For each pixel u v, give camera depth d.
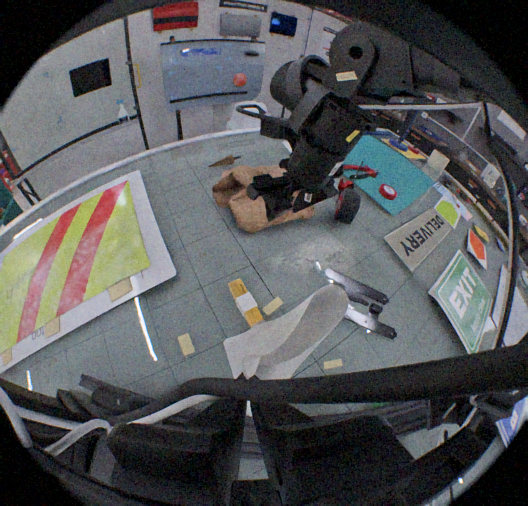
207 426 0.050
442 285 0.359
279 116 2.572
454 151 1.712
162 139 1.993
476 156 1.448
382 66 0.083
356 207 0.380
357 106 0.159
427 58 0.057
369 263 0.394
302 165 0.206
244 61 1.370
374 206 0.513
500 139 1.018
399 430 0.189
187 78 1.281
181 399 0.061
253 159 0.573
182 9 0.784
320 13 1.233
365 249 0.415
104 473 0.055
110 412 0.091
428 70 0.062
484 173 1.321
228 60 1.299
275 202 0.219
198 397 0.058
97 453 0.058
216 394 0.053
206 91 1.495
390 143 0.882
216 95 1.582
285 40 1.533
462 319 0.311
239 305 0.284
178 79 1.246
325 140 0.168
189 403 0.059
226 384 0.052
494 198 1.163
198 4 0.811
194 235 0.386
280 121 0.180
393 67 0.077
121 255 0.323
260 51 1.335
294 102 0.162
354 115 0.140
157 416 0.064
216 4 0.877
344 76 0.105
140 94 1.398
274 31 1.369
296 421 0.054
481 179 1.349
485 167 1.395
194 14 0.888
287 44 1.593
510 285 0.083
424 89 0.087
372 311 0.318
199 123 2.093
